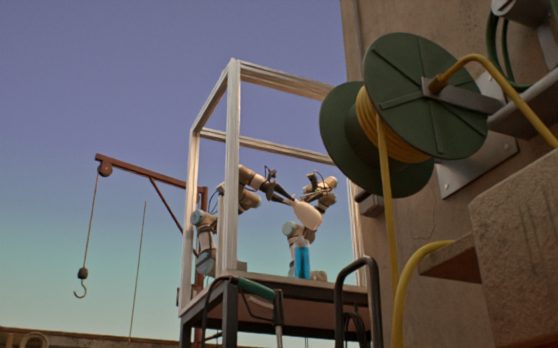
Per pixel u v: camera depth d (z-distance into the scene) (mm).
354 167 1540
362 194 1635
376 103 1354
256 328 2523
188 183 2730
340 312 1704
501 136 1502
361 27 2370
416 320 1698
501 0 1433
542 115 1328
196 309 2256
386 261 1894
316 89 2577
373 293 1546
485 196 808
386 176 1319
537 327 686
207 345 3586
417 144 1348
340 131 1579
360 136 1527
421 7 1984
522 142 1444
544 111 1313
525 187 744
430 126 1396
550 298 677
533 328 691
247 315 2439
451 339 1545
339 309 1708
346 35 2486
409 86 1431
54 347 3219
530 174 740
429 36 1906
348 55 2433
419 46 1515
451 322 1557
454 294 1566
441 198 1695
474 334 1470
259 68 2481
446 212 1662
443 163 1701
